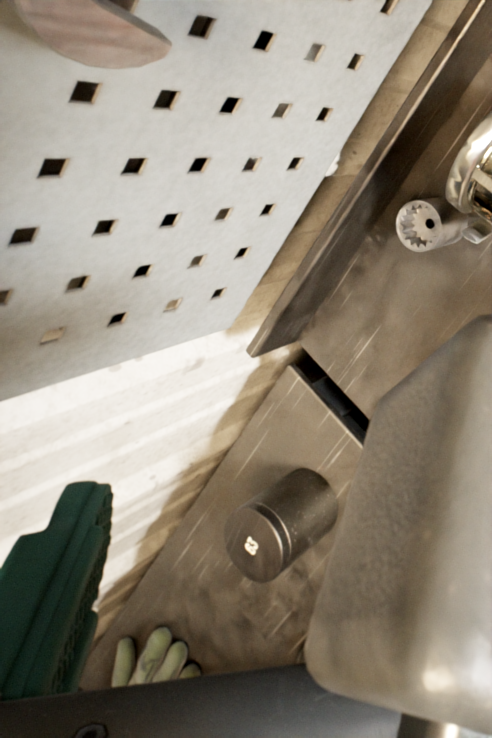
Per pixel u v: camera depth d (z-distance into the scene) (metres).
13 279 0.286
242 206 0.384
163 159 0.305
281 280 0.641
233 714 0.097
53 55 0.228
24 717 0.092
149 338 0.407
